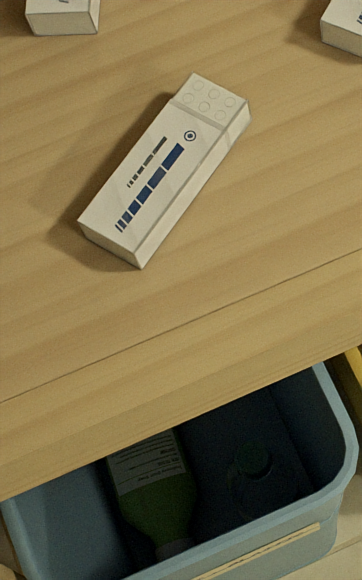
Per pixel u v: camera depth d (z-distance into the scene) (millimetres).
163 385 383
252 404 1307
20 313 394
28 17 425
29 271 400
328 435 971
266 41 433
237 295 395
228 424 1299
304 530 1001
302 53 431
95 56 432
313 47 432
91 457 404
